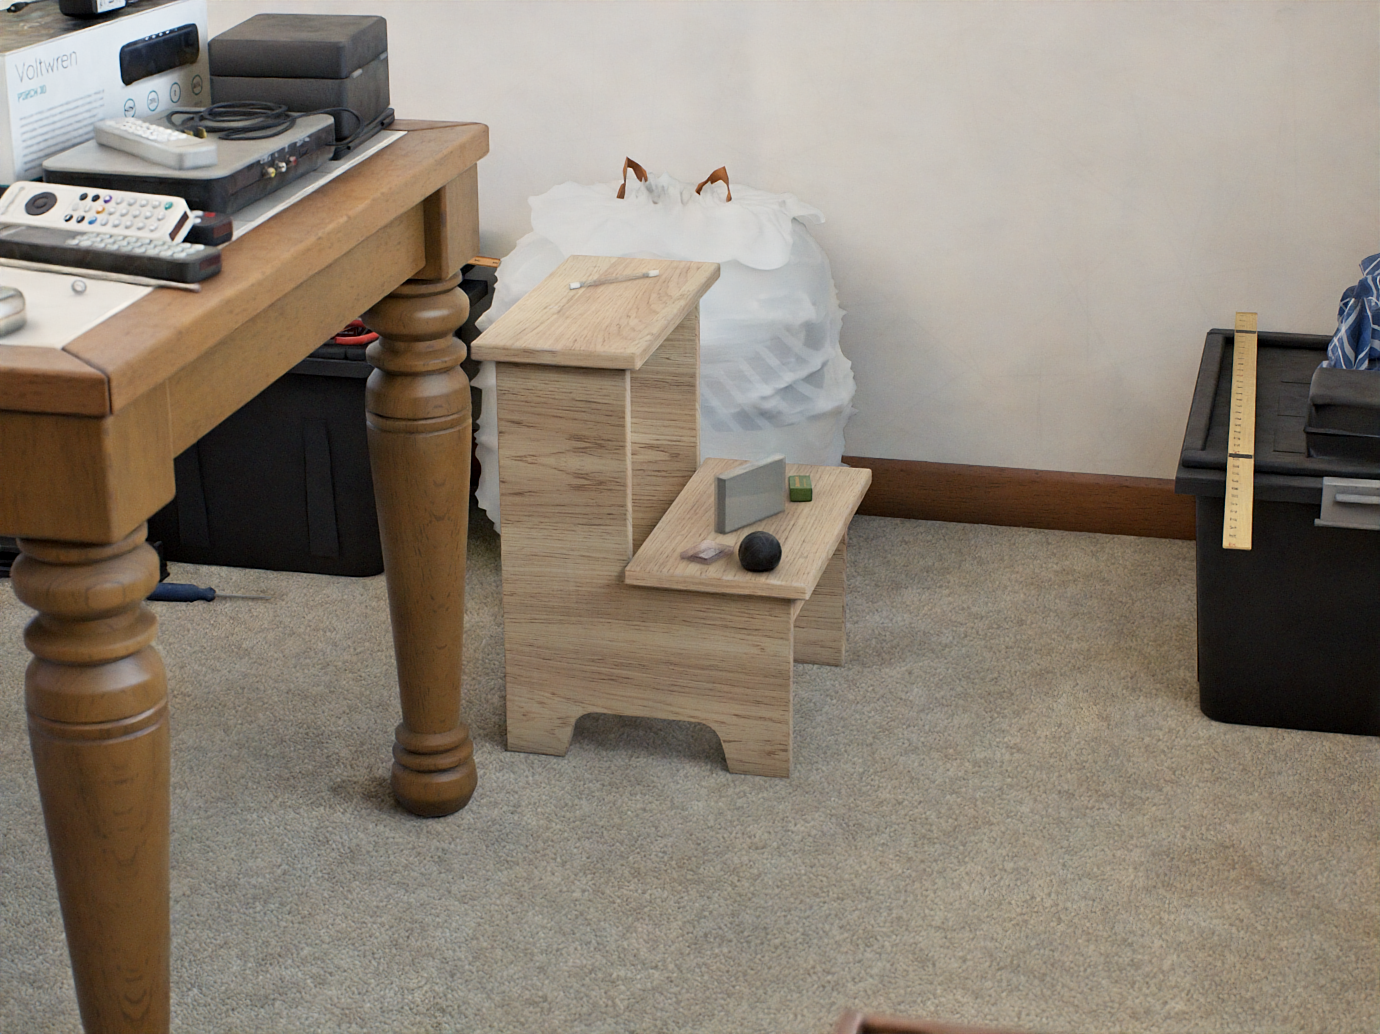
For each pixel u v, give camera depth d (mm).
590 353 2920
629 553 3021
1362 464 3055
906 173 3715
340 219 2400
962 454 3832
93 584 2044
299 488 3626
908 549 3757
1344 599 3097
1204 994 2611
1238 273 3652
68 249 2230
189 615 3545
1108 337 3725
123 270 2213
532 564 3050
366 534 3635
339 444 3584
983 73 3643
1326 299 3635
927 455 3845
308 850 2905
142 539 2076
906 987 2627
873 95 3689
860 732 3182
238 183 2383
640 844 2917
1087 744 3150
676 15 3717
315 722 3220
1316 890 2805
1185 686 3307
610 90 3775
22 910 2780
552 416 2984
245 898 2807
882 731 3186
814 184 3751
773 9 3682
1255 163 3597
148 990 2191
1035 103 3640
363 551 3645
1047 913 2764
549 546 3038
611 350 2920
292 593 3611
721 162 3772
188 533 3692
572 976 2648
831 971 2657
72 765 2094
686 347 3273
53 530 2024
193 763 3112
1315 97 3549
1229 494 2963
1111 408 3757
